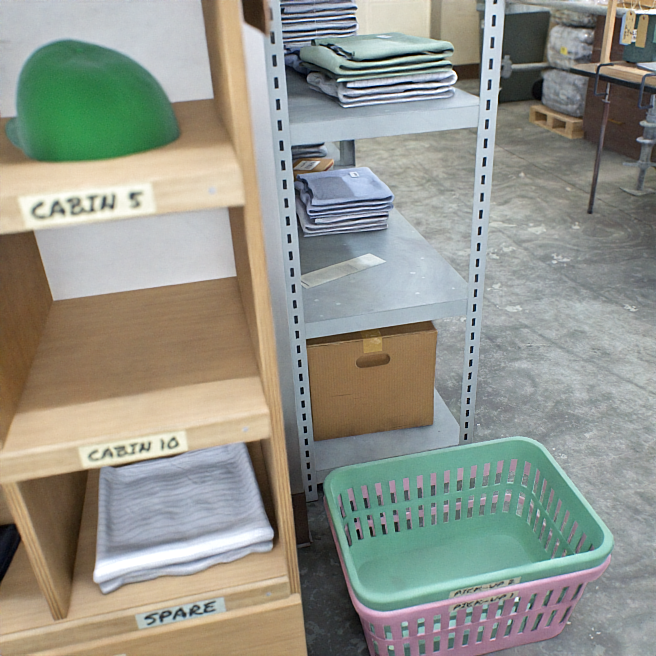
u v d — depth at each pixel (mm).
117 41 986
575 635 1343
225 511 1055
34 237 1089
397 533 1490
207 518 1041
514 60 5828
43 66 737
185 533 1026
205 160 715
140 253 1148
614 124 4349
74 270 1137
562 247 3076
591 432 1899
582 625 1362
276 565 1013
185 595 973
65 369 949
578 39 4574
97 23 969
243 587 981
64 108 720
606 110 3183
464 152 4620
